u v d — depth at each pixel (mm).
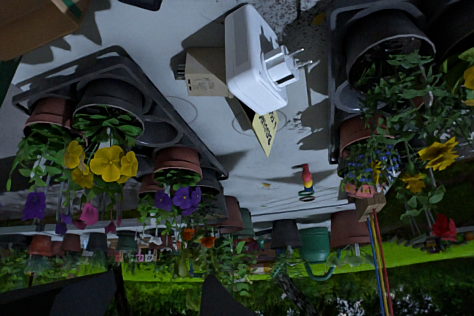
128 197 3239
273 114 475
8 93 1410
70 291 90
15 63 255
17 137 1857
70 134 381
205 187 606
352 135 417
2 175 2513
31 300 74
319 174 779
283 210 1137
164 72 387
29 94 339
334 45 291
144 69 378
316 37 337
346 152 440
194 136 478
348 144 420
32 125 339
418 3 285
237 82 253
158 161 498
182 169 520
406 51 257
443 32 249
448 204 4516
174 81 406
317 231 1517
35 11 265
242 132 551
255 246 2560
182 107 467
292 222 1281
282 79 261
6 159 2184
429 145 215
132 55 352
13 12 268
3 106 1513
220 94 365
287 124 529
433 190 431
